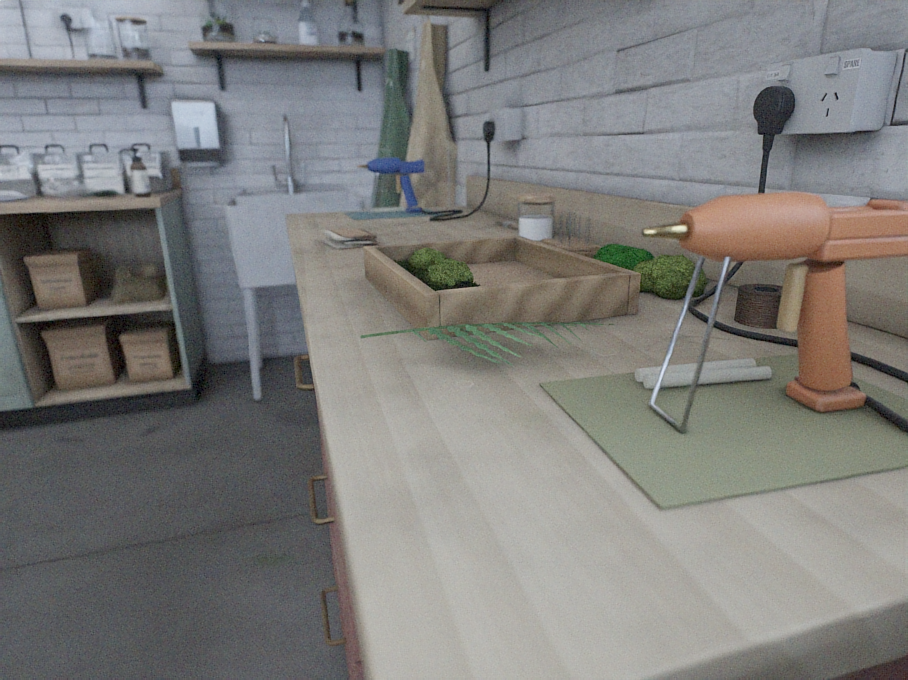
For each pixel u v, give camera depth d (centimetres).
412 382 46.1
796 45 64.8
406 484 32.3
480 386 45.2
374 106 290.9
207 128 261.0
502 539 27.7
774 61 68.0
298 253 102.5
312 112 283.5
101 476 202.8
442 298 55.1
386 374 47.8
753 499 30.5
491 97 155.3
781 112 60.6
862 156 58.9
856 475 32.3
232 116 274.1
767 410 40.0
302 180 285.4
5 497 191.3
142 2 251.3
